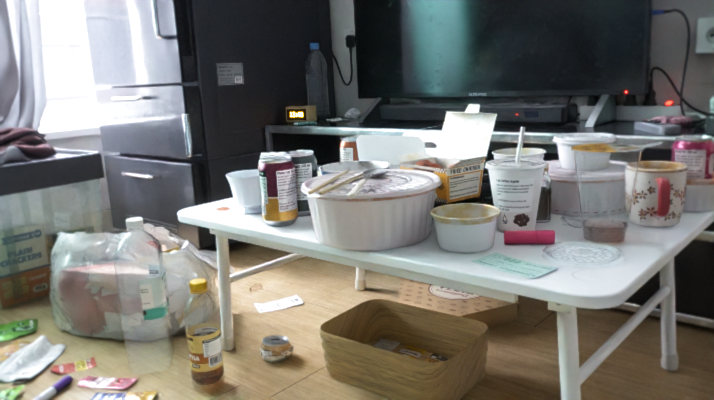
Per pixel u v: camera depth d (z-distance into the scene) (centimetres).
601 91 161.8
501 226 99.6
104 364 132.1
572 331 80.3
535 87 173.6
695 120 157.8
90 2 216.7
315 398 113.8
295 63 223.0
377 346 131.7
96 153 181.8
